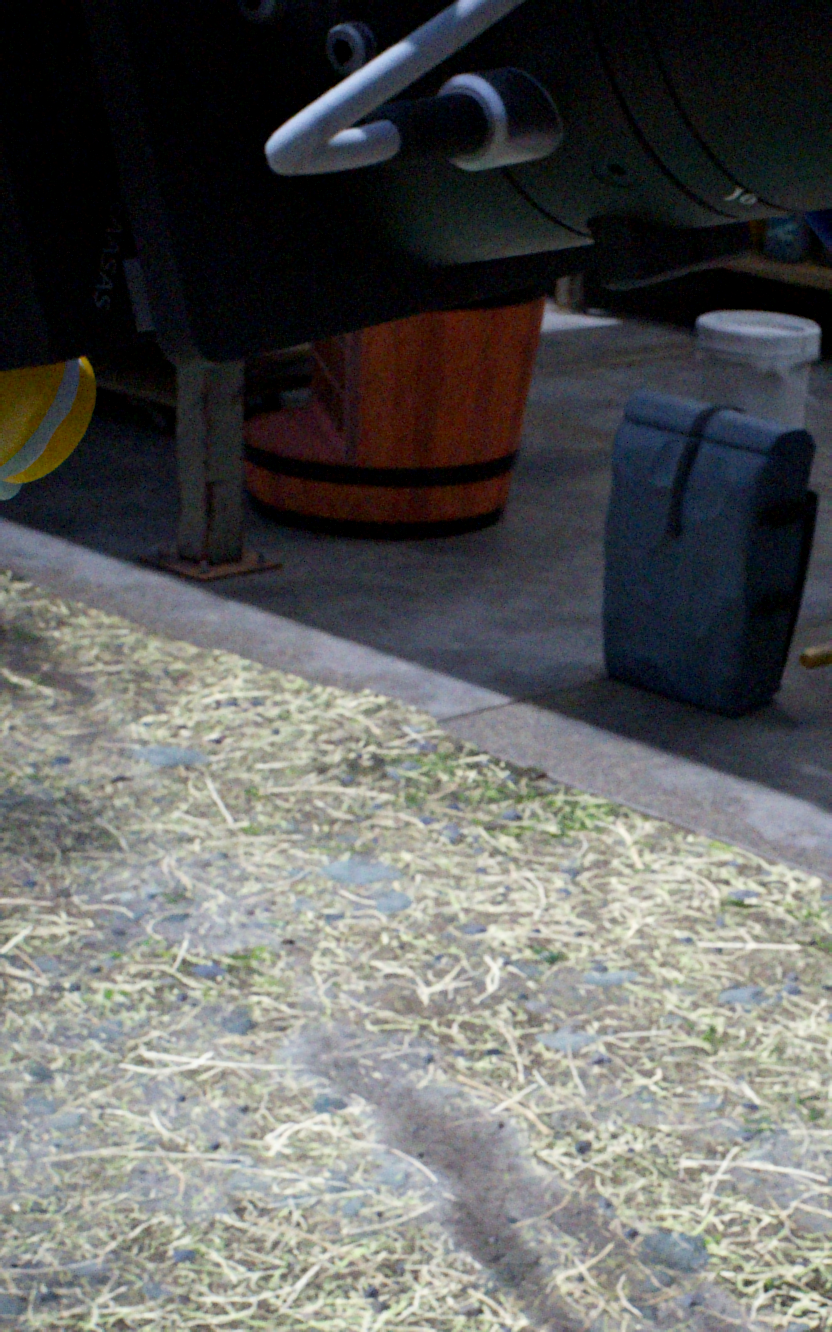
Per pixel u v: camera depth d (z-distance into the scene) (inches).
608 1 12.68
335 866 136.25
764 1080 116.69
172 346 13.72
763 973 127.33
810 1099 114.67
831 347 274.59
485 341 190.20
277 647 168.83
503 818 144.07
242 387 181.15
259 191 14.00
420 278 15.01
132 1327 95.02
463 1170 107.35
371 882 134.60
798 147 12.82
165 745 151.30
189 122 13.60
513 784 149.13
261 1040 117.09
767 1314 98.66
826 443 233.11
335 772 149.04
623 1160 109.02
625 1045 119.03
